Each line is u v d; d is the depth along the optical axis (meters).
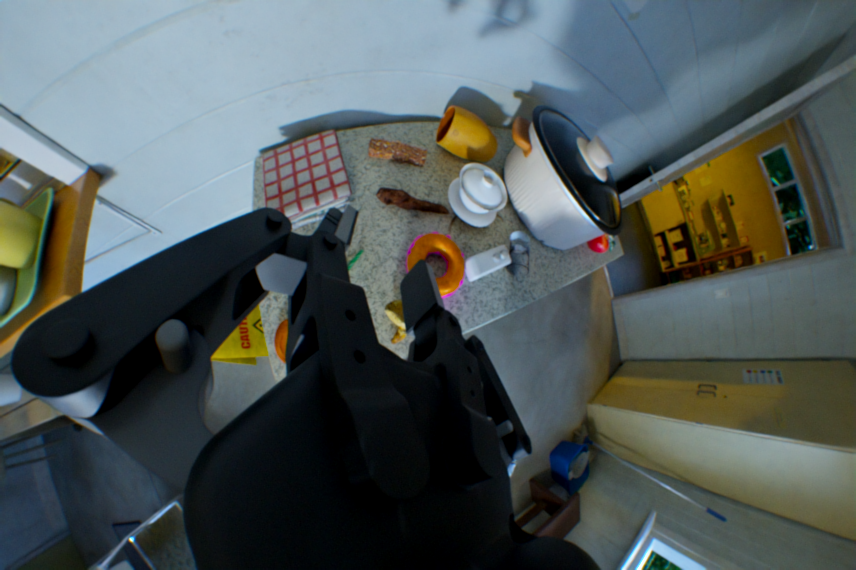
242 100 0.190
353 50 0.209
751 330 0.504
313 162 0.286
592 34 0.196
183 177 0.221
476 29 0.214
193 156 0.205
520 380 1.376
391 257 0.344
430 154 0.396
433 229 0.371
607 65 0.262
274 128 0.276
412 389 0.051
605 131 0.537
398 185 0.365
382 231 0.345
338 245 0.062
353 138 0.354
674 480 0.662
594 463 1.316
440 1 0.162
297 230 0.305
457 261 0.335
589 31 0.192
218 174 0.278
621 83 0.307
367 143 0.361
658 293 1.289
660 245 2.778
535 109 0.293
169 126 0.134
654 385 1.122
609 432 1.297
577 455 1.167
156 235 0.259
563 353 1.528
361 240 0.334
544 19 0.187
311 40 0.166
